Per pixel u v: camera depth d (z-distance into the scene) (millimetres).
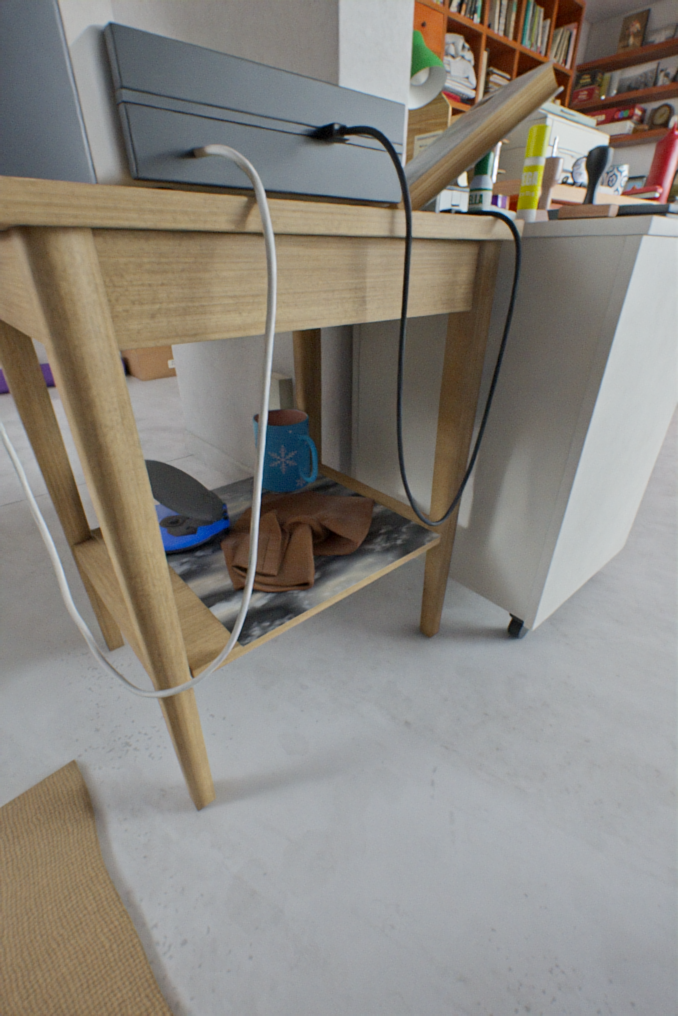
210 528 656
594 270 494
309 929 452
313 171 411
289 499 751
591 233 484
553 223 508
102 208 253
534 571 678
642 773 589
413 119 1422
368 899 474
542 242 524
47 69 261
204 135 345
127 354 2433
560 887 483
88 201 248
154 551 372
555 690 701
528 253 540
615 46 3956
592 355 523
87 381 293
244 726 647
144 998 405
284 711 668
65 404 310
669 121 3723
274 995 412
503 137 550
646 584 927
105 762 600
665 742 627
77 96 275
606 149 484
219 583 578
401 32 680
